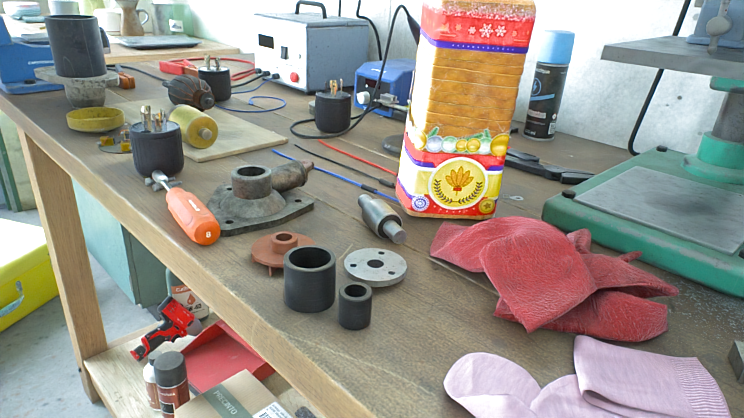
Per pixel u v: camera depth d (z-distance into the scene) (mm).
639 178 623
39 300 1821
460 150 530
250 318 416
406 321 405
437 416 321
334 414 356
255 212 540
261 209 543
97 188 651
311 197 611
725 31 456
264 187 547
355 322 388
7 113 968
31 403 1451
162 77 1171
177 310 1440
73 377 1545
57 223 1221
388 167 715
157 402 1225
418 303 428
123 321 1787
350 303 381
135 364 1381
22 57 983
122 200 587
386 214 514
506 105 512
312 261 431
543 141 860
